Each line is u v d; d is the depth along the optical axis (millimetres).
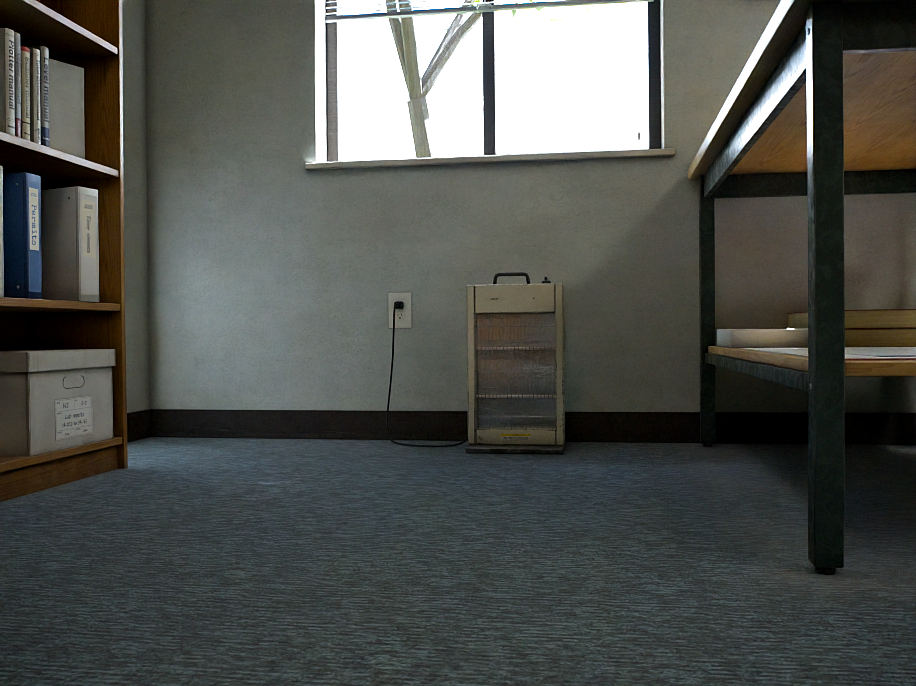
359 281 3018
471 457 2574
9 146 1976
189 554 1460
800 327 2518
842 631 1055
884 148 2335
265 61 3056
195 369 3118
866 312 2252
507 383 2690
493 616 1130
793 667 945
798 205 2786
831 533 1292
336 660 981
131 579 1311
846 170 2659
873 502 1839
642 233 2865
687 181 2839
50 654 1001
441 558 1424
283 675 938
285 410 3065
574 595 1217
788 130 2121
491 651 1005
